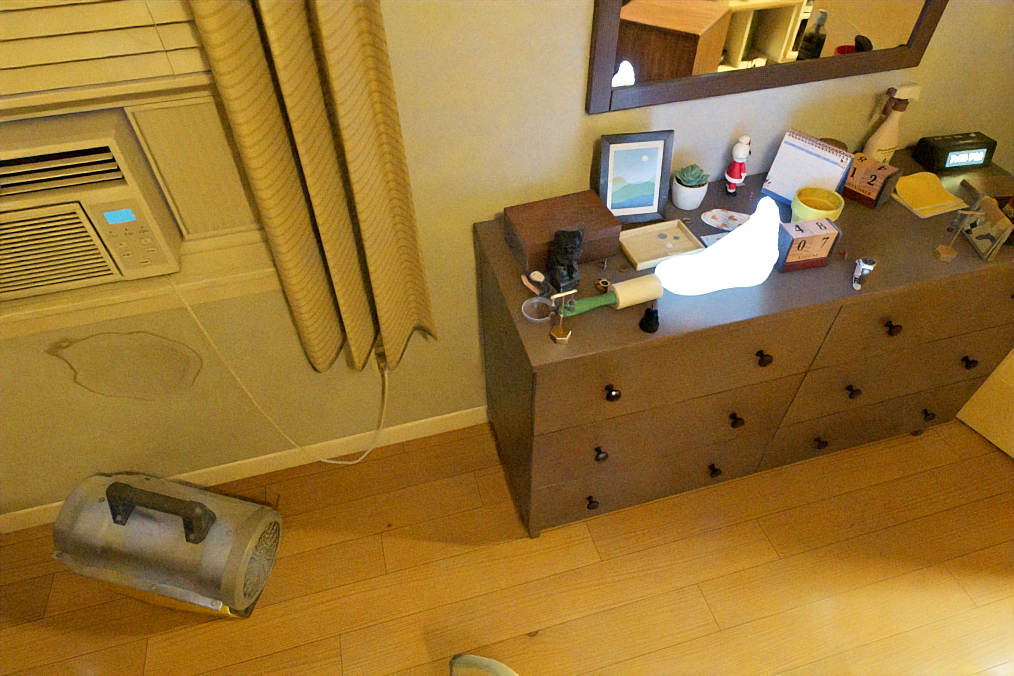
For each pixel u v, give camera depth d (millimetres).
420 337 1717
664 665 1532
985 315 1495
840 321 1345
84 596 1681
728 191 1532
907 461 1928
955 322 1480
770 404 1521
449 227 1485
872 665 1523
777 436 1653
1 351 1397
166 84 1124
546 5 1184
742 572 1692
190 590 1458
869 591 1649
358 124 1079
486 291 1557
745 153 1445
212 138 1294
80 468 1723
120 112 1200
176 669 1548
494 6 1161
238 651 1575
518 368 1346
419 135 1301
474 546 1760
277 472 1945
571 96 1330
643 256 1370
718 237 1407
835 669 1518
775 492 1862
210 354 1563
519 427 1480
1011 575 1672
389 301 1362
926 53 1499
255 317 1519
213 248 1447
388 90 1105
